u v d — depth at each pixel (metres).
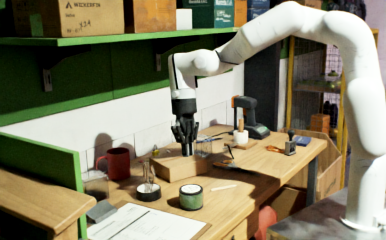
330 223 1.131
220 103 2.175
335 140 2.790
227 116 2.258
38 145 0.983
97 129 1.467
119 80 1.514
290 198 1.992
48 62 1.208
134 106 1.615
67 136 1.360
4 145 1.076
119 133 1.564
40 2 1.002
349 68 1.023
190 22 1.469
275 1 2.146
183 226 1.082
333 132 2.997
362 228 1.082
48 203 0.895
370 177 1.053
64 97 1.318
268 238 1.117
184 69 1.131
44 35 1.022
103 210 1.149
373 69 1.005
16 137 1.043
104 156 1.409
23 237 1.129
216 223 1.105
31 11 1.029
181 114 1.151
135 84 1.590
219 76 2.130
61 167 0.948
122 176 1.412
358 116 0.963
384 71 4.023
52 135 1.309
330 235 1.070
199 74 1.118
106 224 1.101
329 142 2.741
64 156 0.931
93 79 1.409
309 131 2.806
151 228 1.075
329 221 1.142
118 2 1.122
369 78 0.989
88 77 1.390
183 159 1.449
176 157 1.465
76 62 1.339
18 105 1.186
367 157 0.980
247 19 1.791
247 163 1.550
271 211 1.712
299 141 1.757
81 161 1.425
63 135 1.345
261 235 1.593
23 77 1.188
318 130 2.933
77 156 0.920
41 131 1.273
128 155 1.418
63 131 1.343
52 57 1.192
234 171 1.473
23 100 1.198
